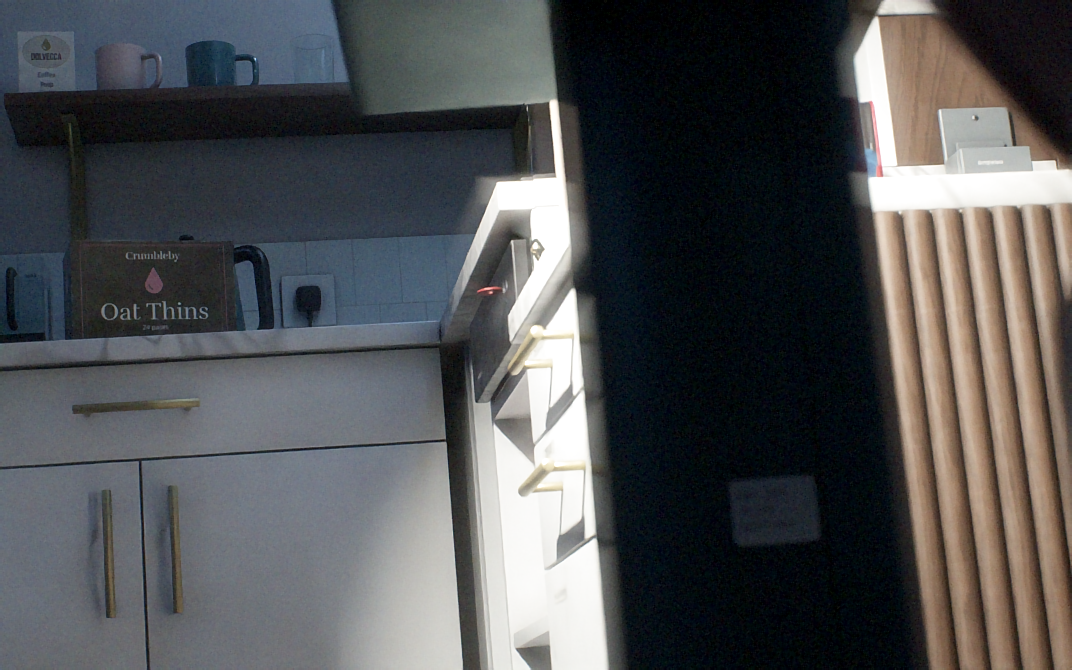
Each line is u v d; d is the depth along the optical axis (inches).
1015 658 61.75
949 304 64.23
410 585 103.00
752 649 38.62
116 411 101.30
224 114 123.93
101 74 123.14
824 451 39.70
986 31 17.77
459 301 96.95
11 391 102.03
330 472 103.70
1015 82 17.96
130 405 101.29
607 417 41.25
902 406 63.12
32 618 99.58
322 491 103.40
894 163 84.75
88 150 127.14
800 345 40.08
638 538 40.17
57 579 100.22
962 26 17.74
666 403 40.14
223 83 123.93
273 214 128.11
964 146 84.88
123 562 100.94
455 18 44.16
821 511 39.35
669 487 39.82
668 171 40.97
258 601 101.57
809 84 41.78
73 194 126.06
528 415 96.46
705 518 39.36
